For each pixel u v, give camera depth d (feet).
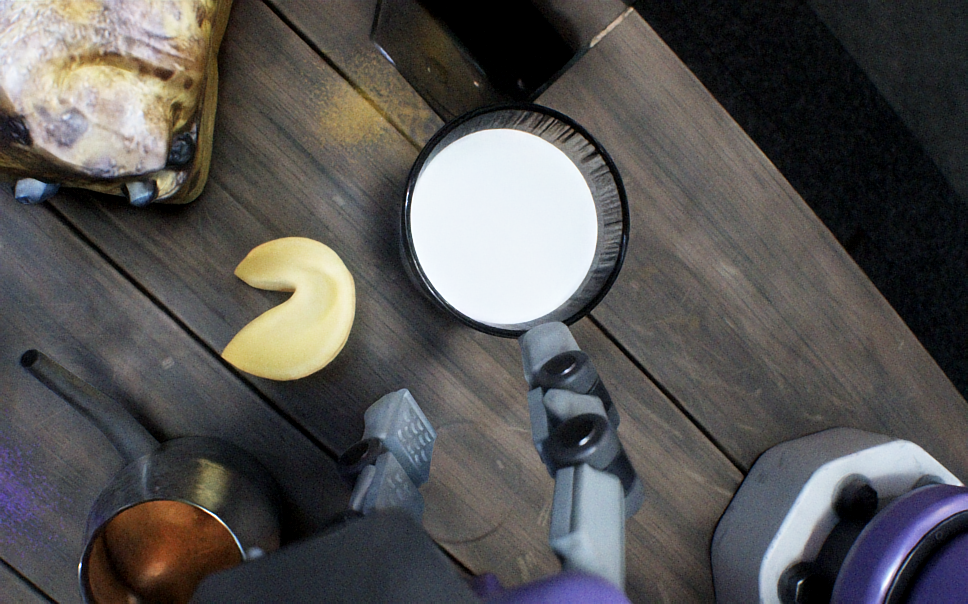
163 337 1.013
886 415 1.271
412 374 1.089
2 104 0.549
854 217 4.025
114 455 1.005
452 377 1.101
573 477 0.389
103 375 0.998
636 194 1.150
